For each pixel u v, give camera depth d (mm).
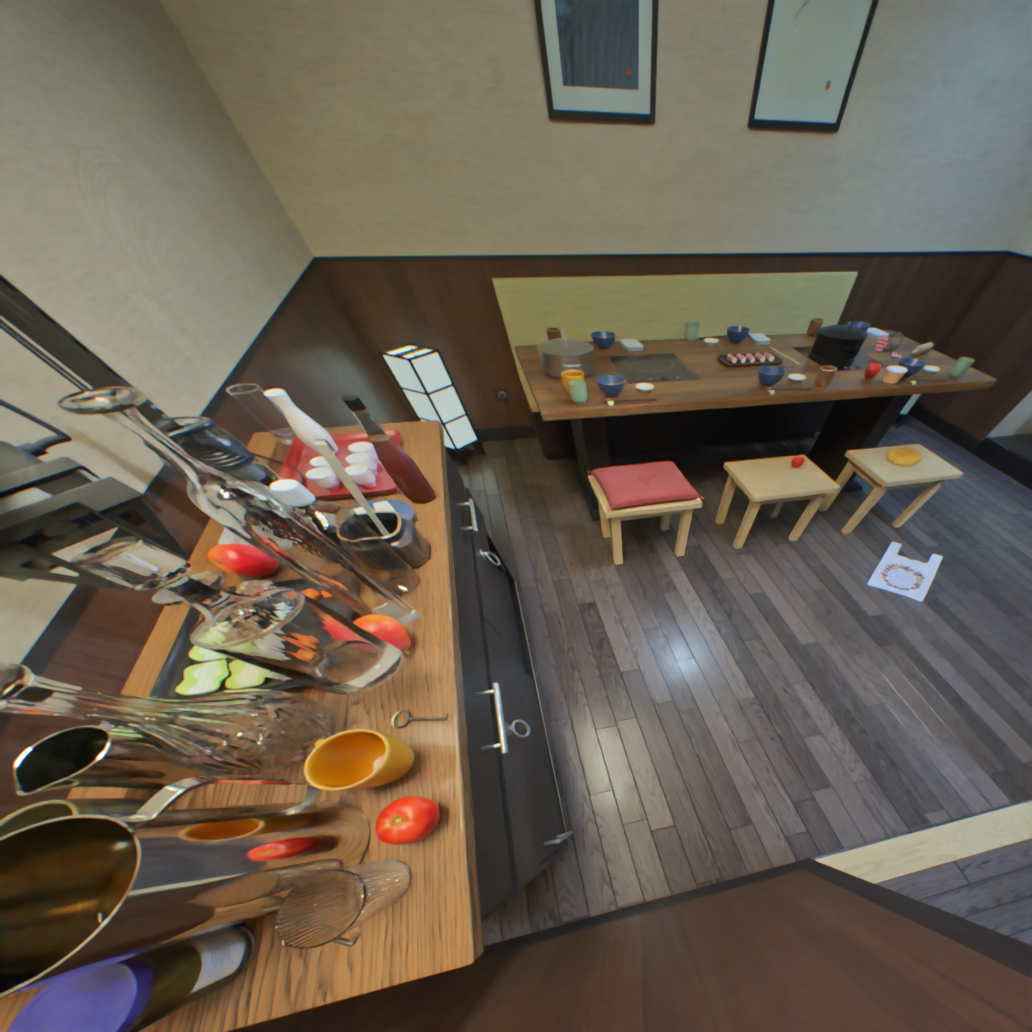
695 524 2022
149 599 557
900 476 1664
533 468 2302
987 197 1847
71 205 628
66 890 261
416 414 2071
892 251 1973
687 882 1067
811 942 621
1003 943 504
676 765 1261
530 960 811
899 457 1690
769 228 1785
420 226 1551
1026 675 1509
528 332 1938
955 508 2172
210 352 830
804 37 1324
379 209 1487
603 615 1634
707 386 1457
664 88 1365
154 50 967
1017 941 502
